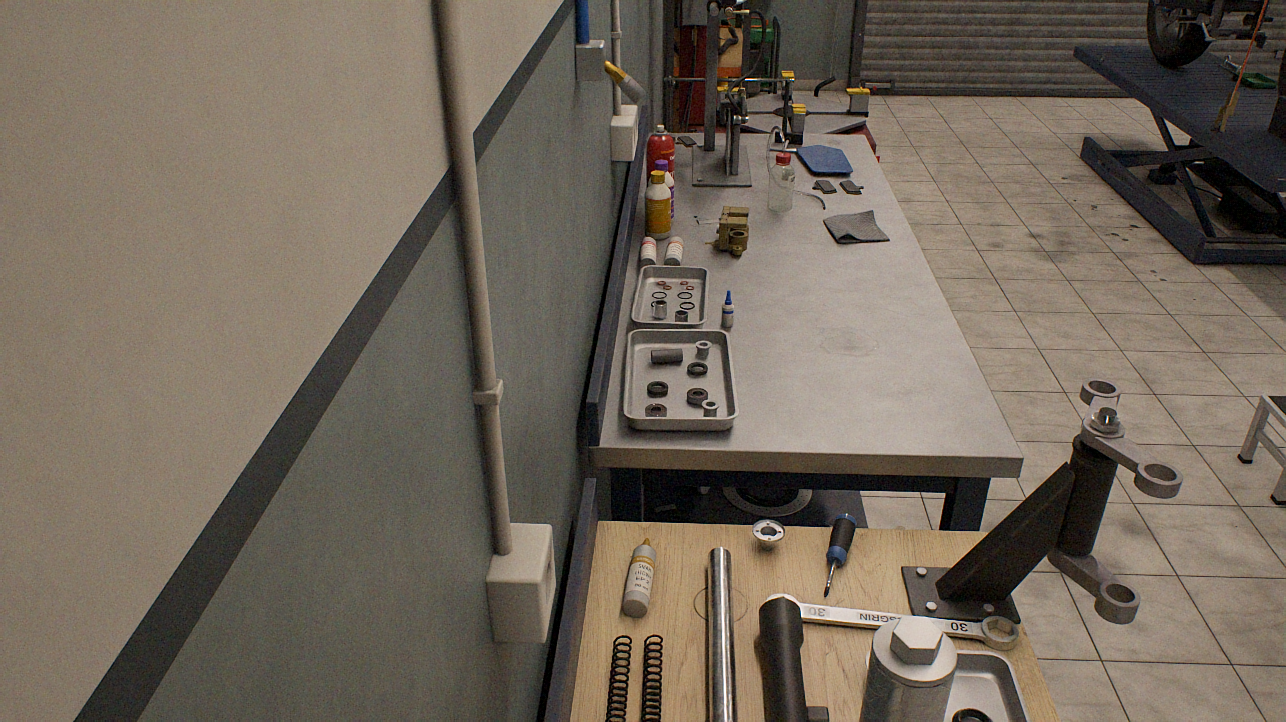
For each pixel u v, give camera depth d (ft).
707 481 4.994
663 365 5.439
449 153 2.163
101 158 0.885
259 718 1.243
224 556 1.138
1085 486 3.880
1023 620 7.734
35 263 0.798
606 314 5.425
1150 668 7.291
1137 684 7.160
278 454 1.284
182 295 1.033
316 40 1.385
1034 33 20.784
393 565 1.810
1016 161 17.555
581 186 4.779
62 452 0.838
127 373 0.934
